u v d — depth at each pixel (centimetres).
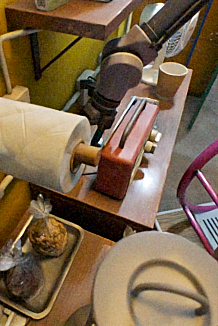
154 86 97.2
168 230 142.0
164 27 43.1
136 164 55.5
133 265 14.1
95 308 12.5
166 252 14.7
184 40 84.6
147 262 14.3
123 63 44.7
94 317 12.3
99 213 60.7
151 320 12.5
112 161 50.7
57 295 51.2
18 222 67.0
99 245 58.8
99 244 59.0
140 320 12.5
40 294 50.9
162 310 12.8
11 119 22.7
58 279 52.4
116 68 46.1
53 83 59.1
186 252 14.7
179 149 216.1
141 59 47.6
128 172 51.2
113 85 49.3
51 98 60.9
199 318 12.7
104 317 12.2
